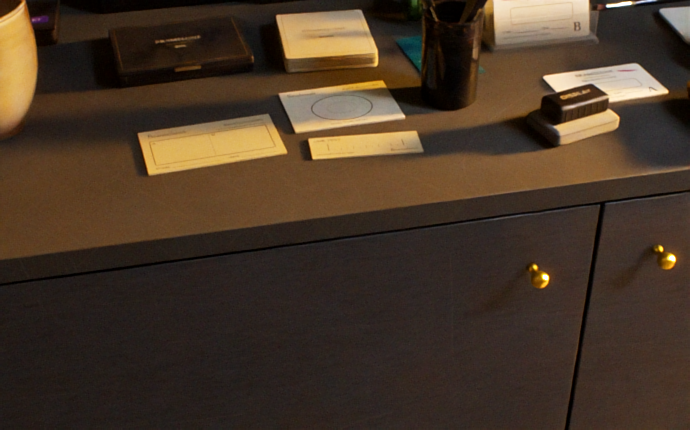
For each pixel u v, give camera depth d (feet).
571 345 2.820
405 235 2.489
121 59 2.955
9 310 2.355
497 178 2.527
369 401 2.766
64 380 2.500
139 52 2.991
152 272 2.385
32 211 2.419
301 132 2.708
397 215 2.443
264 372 2.628
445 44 2.691
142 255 2.346
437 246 2.529
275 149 2.631
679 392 3.026
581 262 2.662
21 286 2.327
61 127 2.736
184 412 2.642
